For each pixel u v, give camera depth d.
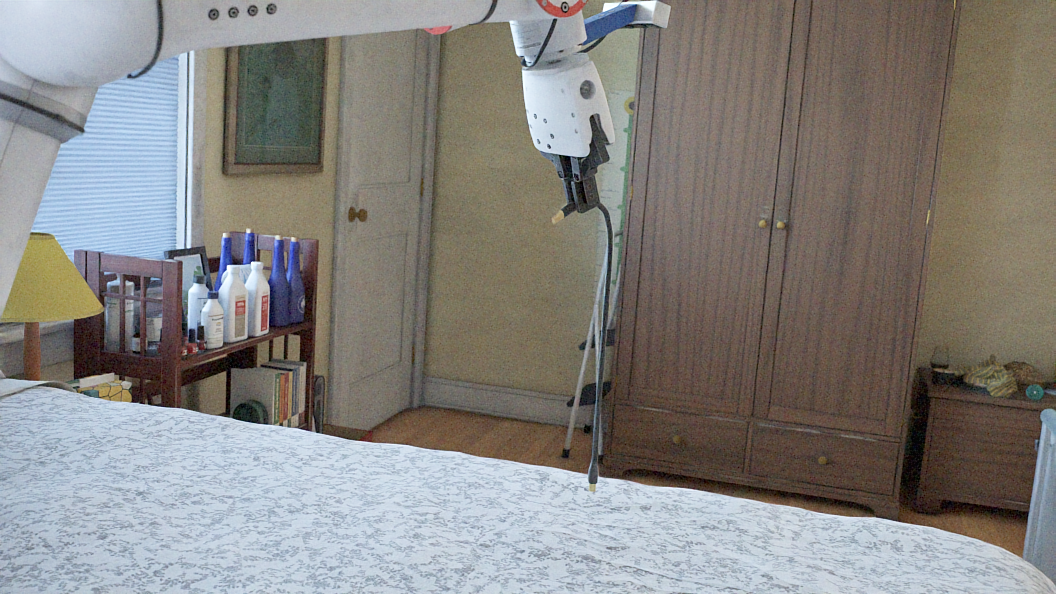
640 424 3.878
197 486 1.328
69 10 0.657
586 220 4.469
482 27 4.495
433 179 4.653
